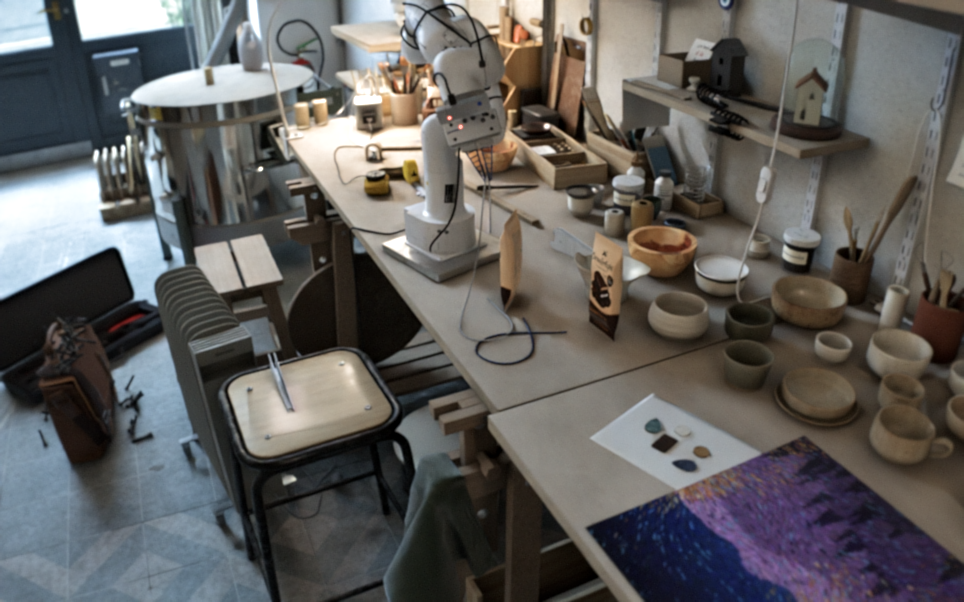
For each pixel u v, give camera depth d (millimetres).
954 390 1077
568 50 2222
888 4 997
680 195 1764
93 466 2215
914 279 1310
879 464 972
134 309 3008
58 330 2348
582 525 899
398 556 1217
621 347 1250
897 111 1262
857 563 821
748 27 1551
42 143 4885
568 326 1312
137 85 4886
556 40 2288
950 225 1214
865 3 976
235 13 3905
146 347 2829
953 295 1189
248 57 3284
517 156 2114
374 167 2075
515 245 1306
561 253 1571
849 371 1170
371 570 1877
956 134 1162
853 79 1334
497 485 1231
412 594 1212
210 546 1941
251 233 3107
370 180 1881
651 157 1853
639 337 1276
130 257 3557
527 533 1241
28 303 2667
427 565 1198
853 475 954
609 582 837
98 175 3934
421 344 2589
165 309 1926
